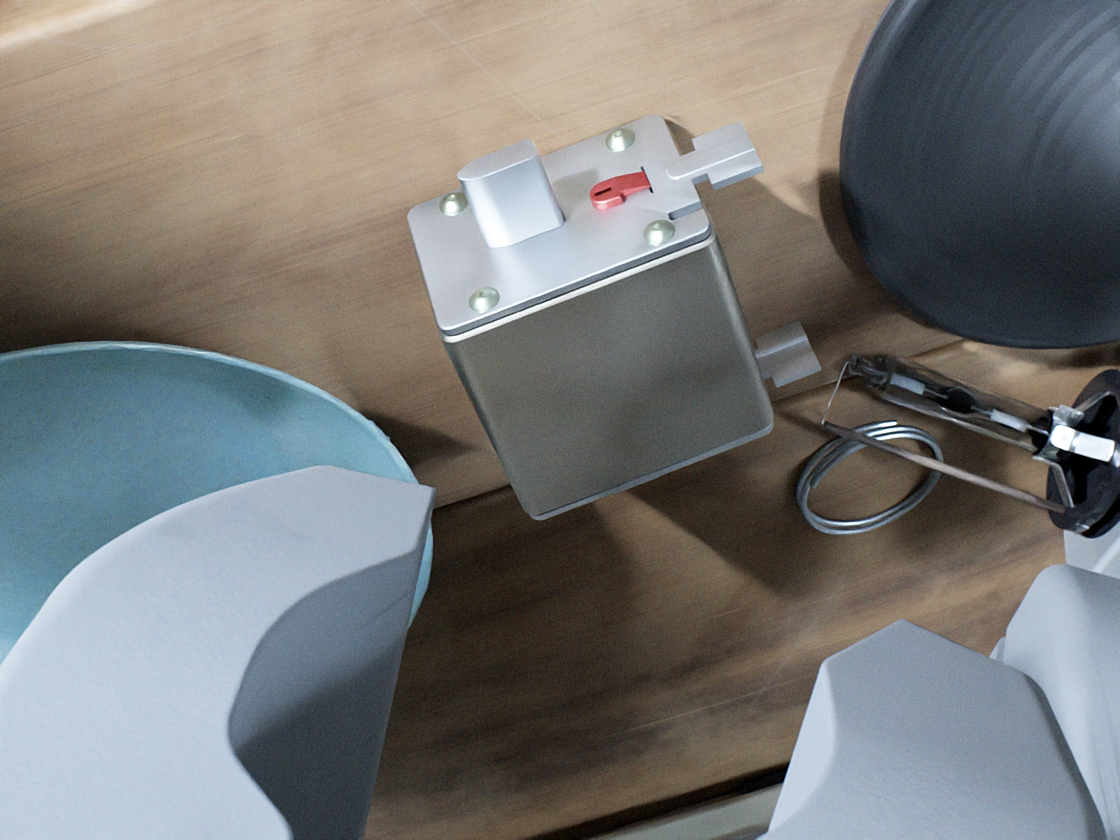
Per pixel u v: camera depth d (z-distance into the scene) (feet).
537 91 1.077
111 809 0.436
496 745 1.465
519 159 1.031
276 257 1.119
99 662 0.488
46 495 1.188
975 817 0.499
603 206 1.060
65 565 1.233
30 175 1.051
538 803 1.528
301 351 1.169
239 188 1.083
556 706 1.447
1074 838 0.501
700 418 1.118
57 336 1.127
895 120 1.106
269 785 0.562
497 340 1.049
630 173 1.068
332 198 1.099
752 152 1.055
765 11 1.069
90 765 0.449
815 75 1.104
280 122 1.059
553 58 1.064
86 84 1.020
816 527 1.345
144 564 0.544
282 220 1.103
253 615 0.527
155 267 1.108
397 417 1.219
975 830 0.492
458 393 1.215
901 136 1.114
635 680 1.444
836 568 1.401
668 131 1.085
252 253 1.114
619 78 1.081
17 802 0.432
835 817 0.484
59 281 1.102
